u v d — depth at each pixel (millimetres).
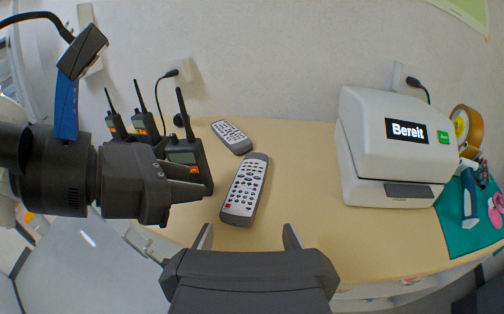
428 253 139
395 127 182
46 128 89
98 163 124
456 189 199
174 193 183
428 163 158
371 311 523
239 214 253
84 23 453
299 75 453
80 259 860
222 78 529
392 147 178
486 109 191
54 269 684
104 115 857
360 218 234
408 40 273
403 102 213
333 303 591
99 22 496
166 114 689
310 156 379
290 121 522
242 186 300
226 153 421
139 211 146
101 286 724
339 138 344
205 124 562
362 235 209
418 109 184
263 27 403
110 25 498
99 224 1191
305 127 485
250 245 230
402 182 196
